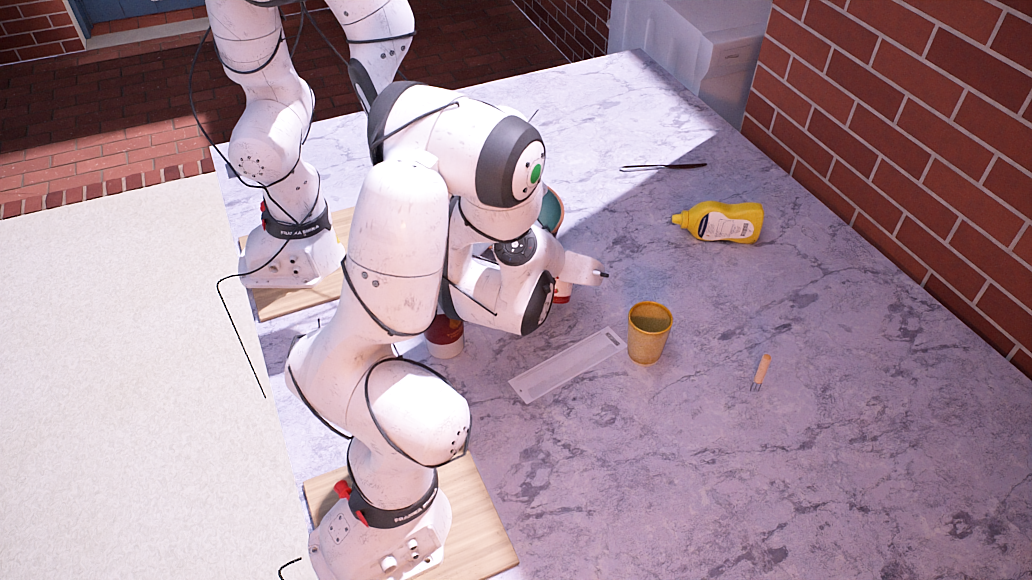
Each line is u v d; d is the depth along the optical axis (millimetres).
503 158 756
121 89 3769
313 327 1429
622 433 1258
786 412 1289
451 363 1366
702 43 2089
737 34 2080
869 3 1481
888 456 1226
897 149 1521
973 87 1321
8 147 3393
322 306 1469
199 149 3384
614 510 1156
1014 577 1082
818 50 1648
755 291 1500
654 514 1152
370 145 808
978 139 1342
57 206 2892
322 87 3783
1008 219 1332
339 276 1516
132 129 3502
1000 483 1191
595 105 2005
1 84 3794
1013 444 1243
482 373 1349
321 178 1769
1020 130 1263
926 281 1549
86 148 3388
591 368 1358
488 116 779
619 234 1625
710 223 1560
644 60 2184
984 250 1397
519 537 1124
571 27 3839
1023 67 1227
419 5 4466
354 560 1018
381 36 1111
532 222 982
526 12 4354
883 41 1476
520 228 971
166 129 3503
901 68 1454
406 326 800
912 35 1409
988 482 1192
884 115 1527
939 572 1087
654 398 1310
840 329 1427
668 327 1284
